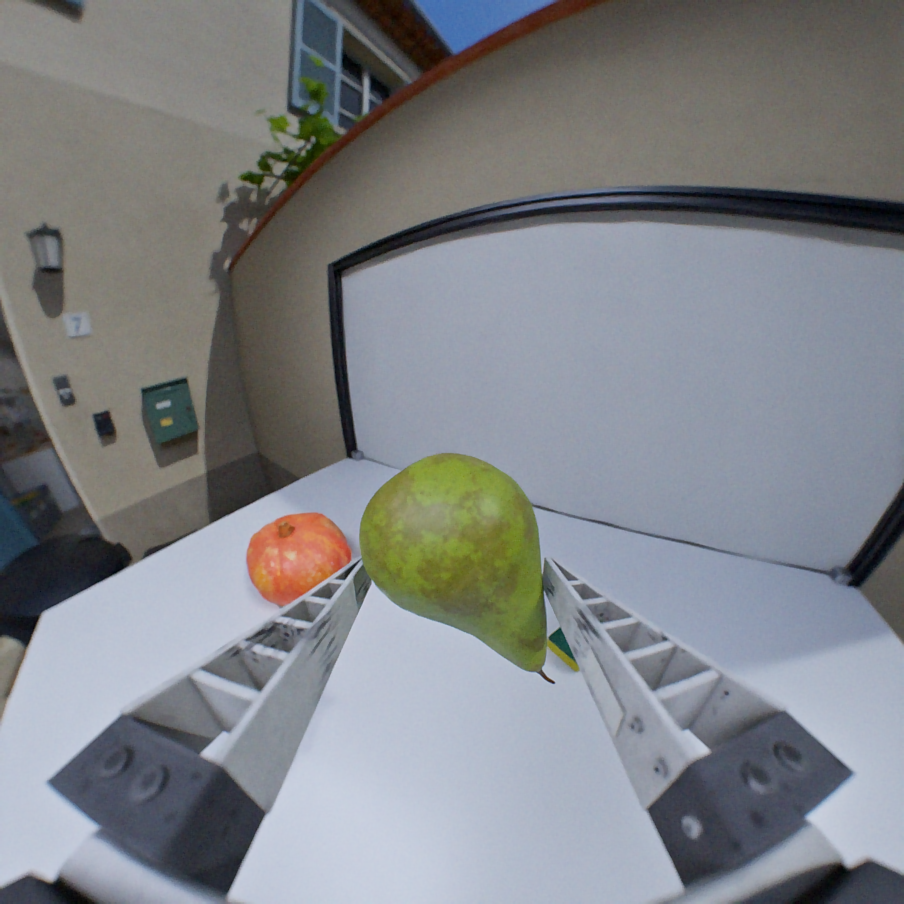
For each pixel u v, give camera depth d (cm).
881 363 14.8
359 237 64.5
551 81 25.1
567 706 21.4
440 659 28.3
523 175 37.9
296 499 62.9
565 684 23.9
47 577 34.3
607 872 7.0
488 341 52.0
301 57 84.3
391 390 70.2
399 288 57.9
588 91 23.6
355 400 80.1
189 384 129.8
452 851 9.6
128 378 93.9
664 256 29.7
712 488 37.8
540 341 46.8
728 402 32.3
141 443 107.5
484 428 59.5
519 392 52.7
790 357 23.7
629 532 48.4
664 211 26.5
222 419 156.4
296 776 13.6
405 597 7.2
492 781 15.0
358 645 29.4
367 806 12.4
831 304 17.4
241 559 41.4
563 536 49.5
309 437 118.9
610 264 35.1
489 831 11.0
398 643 30.2
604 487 50.2
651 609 31.4
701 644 23.9
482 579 7.0
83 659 14.8
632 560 41.3
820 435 23.5
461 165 42.4
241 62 62.1
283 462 153.5
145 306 91.5
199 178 85.6
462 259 47.7
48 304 48.2
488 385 55.5
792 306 21.1
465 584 6.9
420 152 44.8
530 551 8.0
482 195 43.8
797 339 22.2
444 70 30.3
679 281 30.2
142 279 84.7
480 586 7.0
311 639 5.0
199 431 142.4
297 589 30.5
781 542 30.8
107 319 75.2
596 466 49.6
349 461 84.5
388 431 75.8
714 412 34.3
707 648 23.1
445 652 29.2
